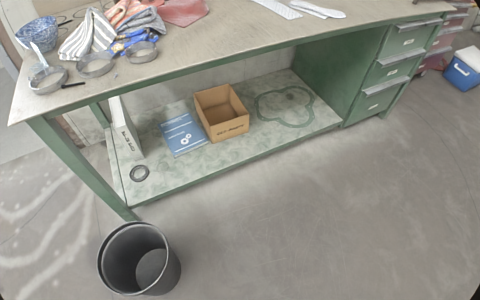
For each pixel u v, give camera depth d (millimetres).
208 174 1283
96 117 1403
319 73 1574
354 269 1148
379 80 1315
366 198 1385
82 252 1193
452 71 2033
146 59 675
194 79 1624
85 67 679
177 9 864
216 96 1535
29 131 1721
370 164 1531
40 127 623
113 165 1325
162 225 1295
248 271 1155
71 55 686
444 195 1382
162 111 1575
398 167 1514
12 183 1436
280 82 1756
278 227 1288
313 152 1591
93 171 874
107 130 1485
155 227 947
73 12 945
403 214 1318
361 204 1363
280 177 1476
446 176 1465
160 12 849
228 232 1273
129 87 680
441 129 1721
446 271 1106
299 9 899
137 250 1118
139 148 1296
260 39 759
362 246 1217
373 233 1257
